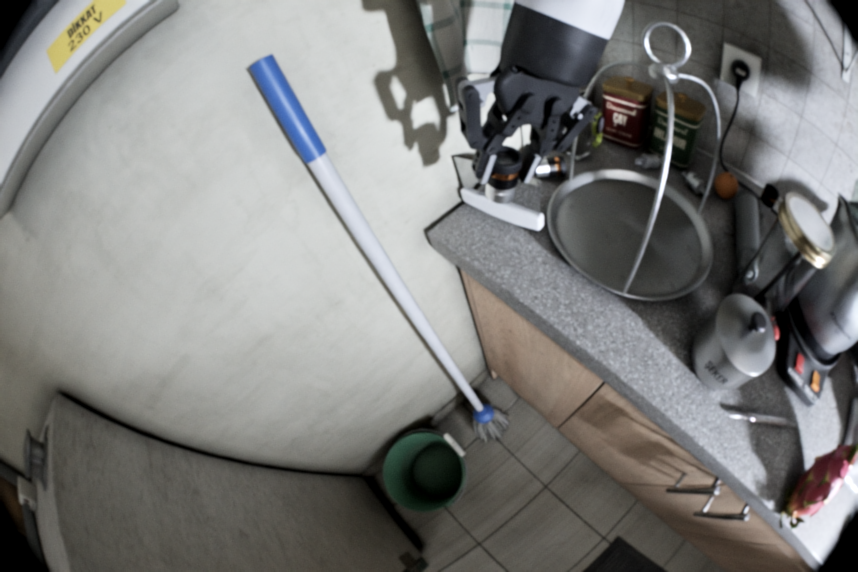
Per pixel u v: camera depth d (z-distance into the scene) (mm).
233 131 240
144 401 290
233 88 214
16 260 85
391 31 276
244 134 250
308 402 550
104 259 192
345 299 472
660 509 503
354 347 551
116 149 158
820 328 129
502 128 220
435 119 392
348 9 231
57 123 84
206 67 183
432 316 667
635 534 629
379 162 378
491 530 817
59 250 140
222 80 202
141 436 285
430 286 601
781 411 156
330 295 447
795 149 215
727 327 192
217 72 194
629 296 309
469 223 475
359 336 543
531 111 203
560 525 758
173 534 199
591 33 129
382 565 545
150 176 199
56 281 144
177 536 202
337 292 453
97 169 149
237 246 310
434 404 997
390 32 276
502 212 445
